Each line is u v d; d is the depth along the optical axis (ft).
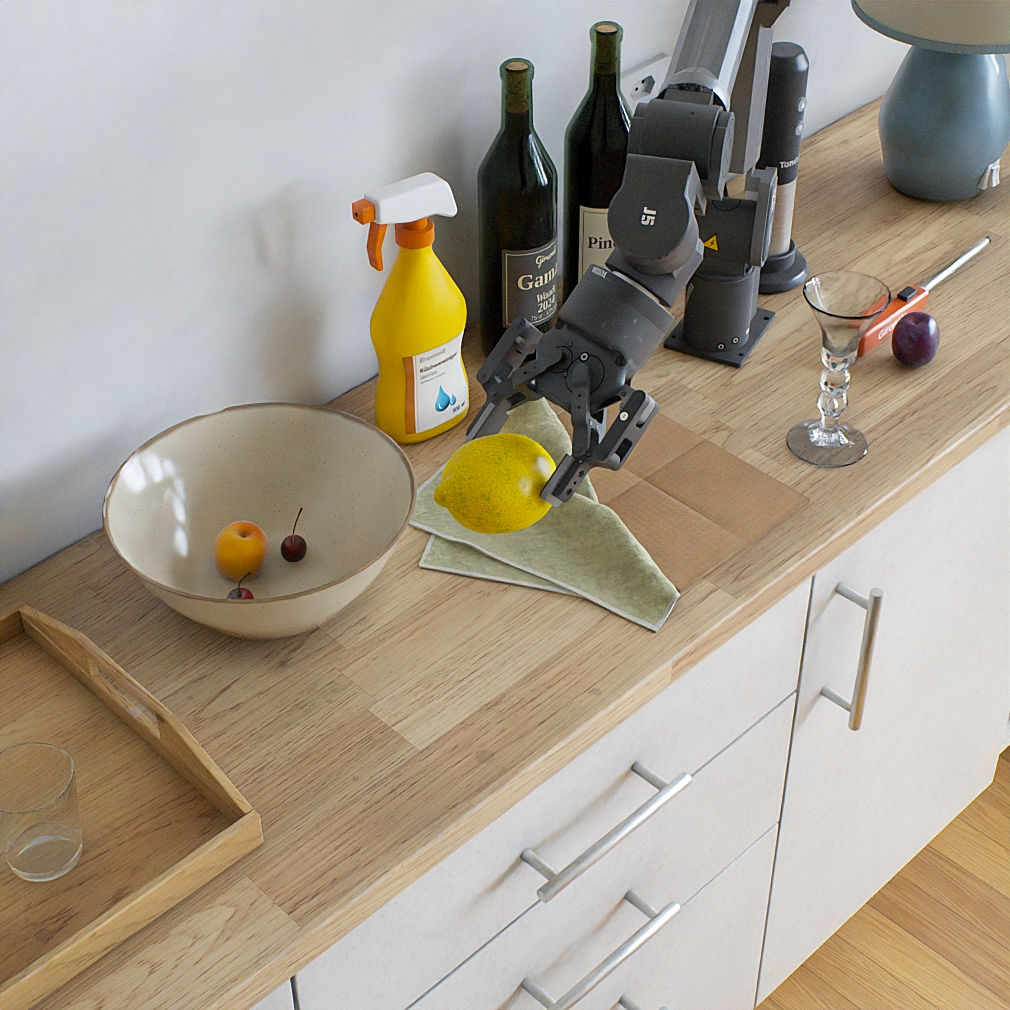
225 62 4.535
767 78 5.111
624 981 5.232
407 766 4.204
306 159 4.890
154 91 4.417
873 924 7.023
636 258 3.962
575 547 4.779
